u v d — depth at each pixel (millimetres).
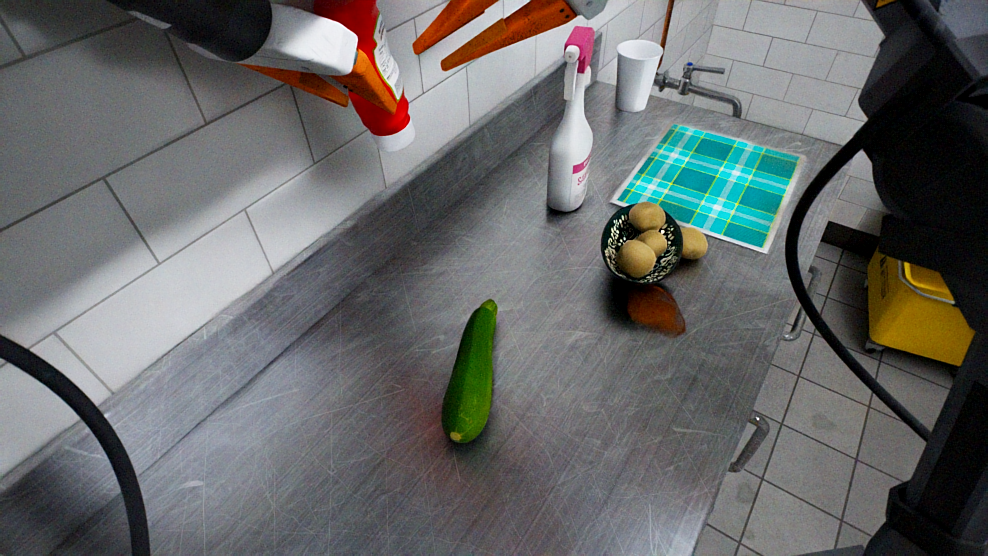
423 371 661
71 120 418
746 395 628
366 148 699
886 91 249
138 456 564
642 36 1361
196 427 615
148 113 462
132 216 485
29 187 412
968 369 260
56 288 457
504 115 907
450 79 787
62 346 480
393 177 768
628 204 870
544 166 953
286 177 611
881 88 251
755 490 1466
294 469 578
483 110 892
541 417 614
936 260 242
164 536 534
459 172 861
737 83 1954
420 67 724
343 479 569
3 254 416
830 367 1732
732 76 1950
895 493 319
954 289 248
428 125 787
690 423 605
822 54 1752
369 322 716
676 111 1072
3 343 202
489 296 743
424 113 769
